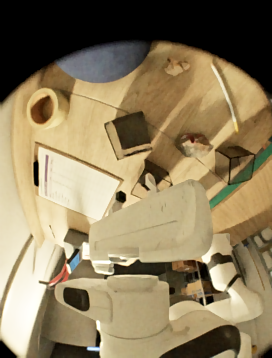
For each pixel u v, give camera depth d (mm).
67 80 119
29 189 320
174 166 298
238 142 218
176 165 295
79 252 509
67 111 177
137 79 140
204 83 129
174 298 192
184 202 97
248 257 1897
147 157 283
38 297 676
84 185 343
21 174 244
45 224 506
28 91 90
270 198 298
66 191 357
